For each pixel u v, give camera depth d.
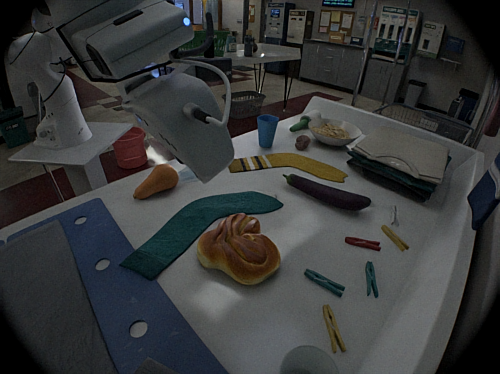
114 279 0.400
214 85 4.893
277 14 5.284
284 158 0.772
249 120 3.321
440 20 3.475
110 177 2.081
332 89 5.058
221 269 0.415
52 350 0.287
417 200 0.623
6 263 0.392
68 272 0.398
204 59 0.236
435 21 3.547
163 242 0.474
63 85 0.716
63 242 0.452
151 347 0.316
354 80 4.640
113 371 0.282
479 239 0.492
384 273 0.435
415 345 0.267
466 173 0.652
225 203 0.577
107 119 3.220
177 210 0.559
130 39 0.136
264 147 0.842
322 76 5.101
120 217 0.532
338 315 0.369
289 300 0.390
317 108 1.104
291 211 0.571
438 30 3.420
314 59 5.071
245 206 0.571
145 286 0.394
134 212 0.548
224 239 0.425
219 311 0.371
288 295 0.397
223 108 3.702
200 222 0.523
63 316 0.332
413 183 0.609
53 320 0.324
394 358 0.274
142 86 0.239
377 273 0.435
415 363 0.239
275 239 0.498
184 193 0.613
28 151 0.772
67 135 0.785
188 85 0.182
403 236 0.513
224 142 0.198
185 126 0.175
